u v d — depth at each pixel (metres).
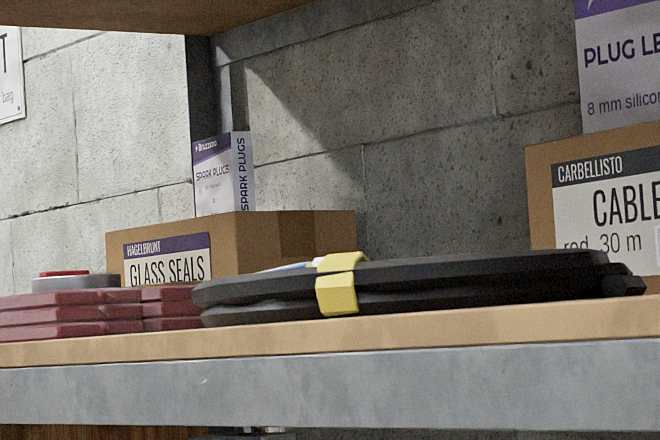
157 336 1.103
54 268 2.571
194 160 1.972
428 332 0.883
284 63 2.076
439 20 1.841
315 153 2.030
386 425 0.912
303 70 2.044
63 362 1.209
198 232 1.835
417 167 1.875
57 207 2.561
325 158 2.013
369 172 1.945
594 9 1.406
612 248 1.317
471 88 1.801
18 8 1.919
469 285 1.047
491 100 1.776
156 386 1.106
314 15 1.990
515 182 1.749
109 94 2.424
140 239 1.926
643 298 0.762
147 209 2.346
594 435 1.664
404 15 1.889
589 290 1.105
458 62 1.817
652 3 1.360
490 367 0.845
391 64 1.909
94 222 2.468
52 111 2.567
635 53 1.373
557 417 0.807
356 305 1.050
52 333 1.289
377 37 1.928
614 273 1.105
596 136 1.333
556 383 0.807
